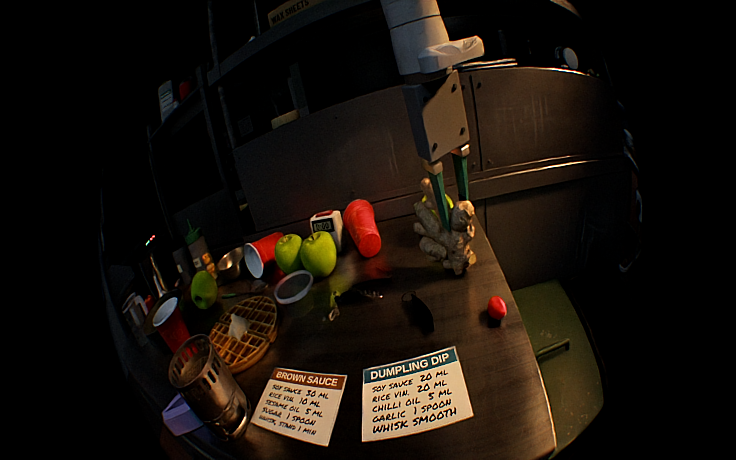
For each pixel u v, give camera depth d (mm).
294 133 631
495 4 702
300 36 686
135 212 2817
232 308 489
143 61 1536
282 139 640
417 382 285
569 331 491
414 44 251
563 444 268
